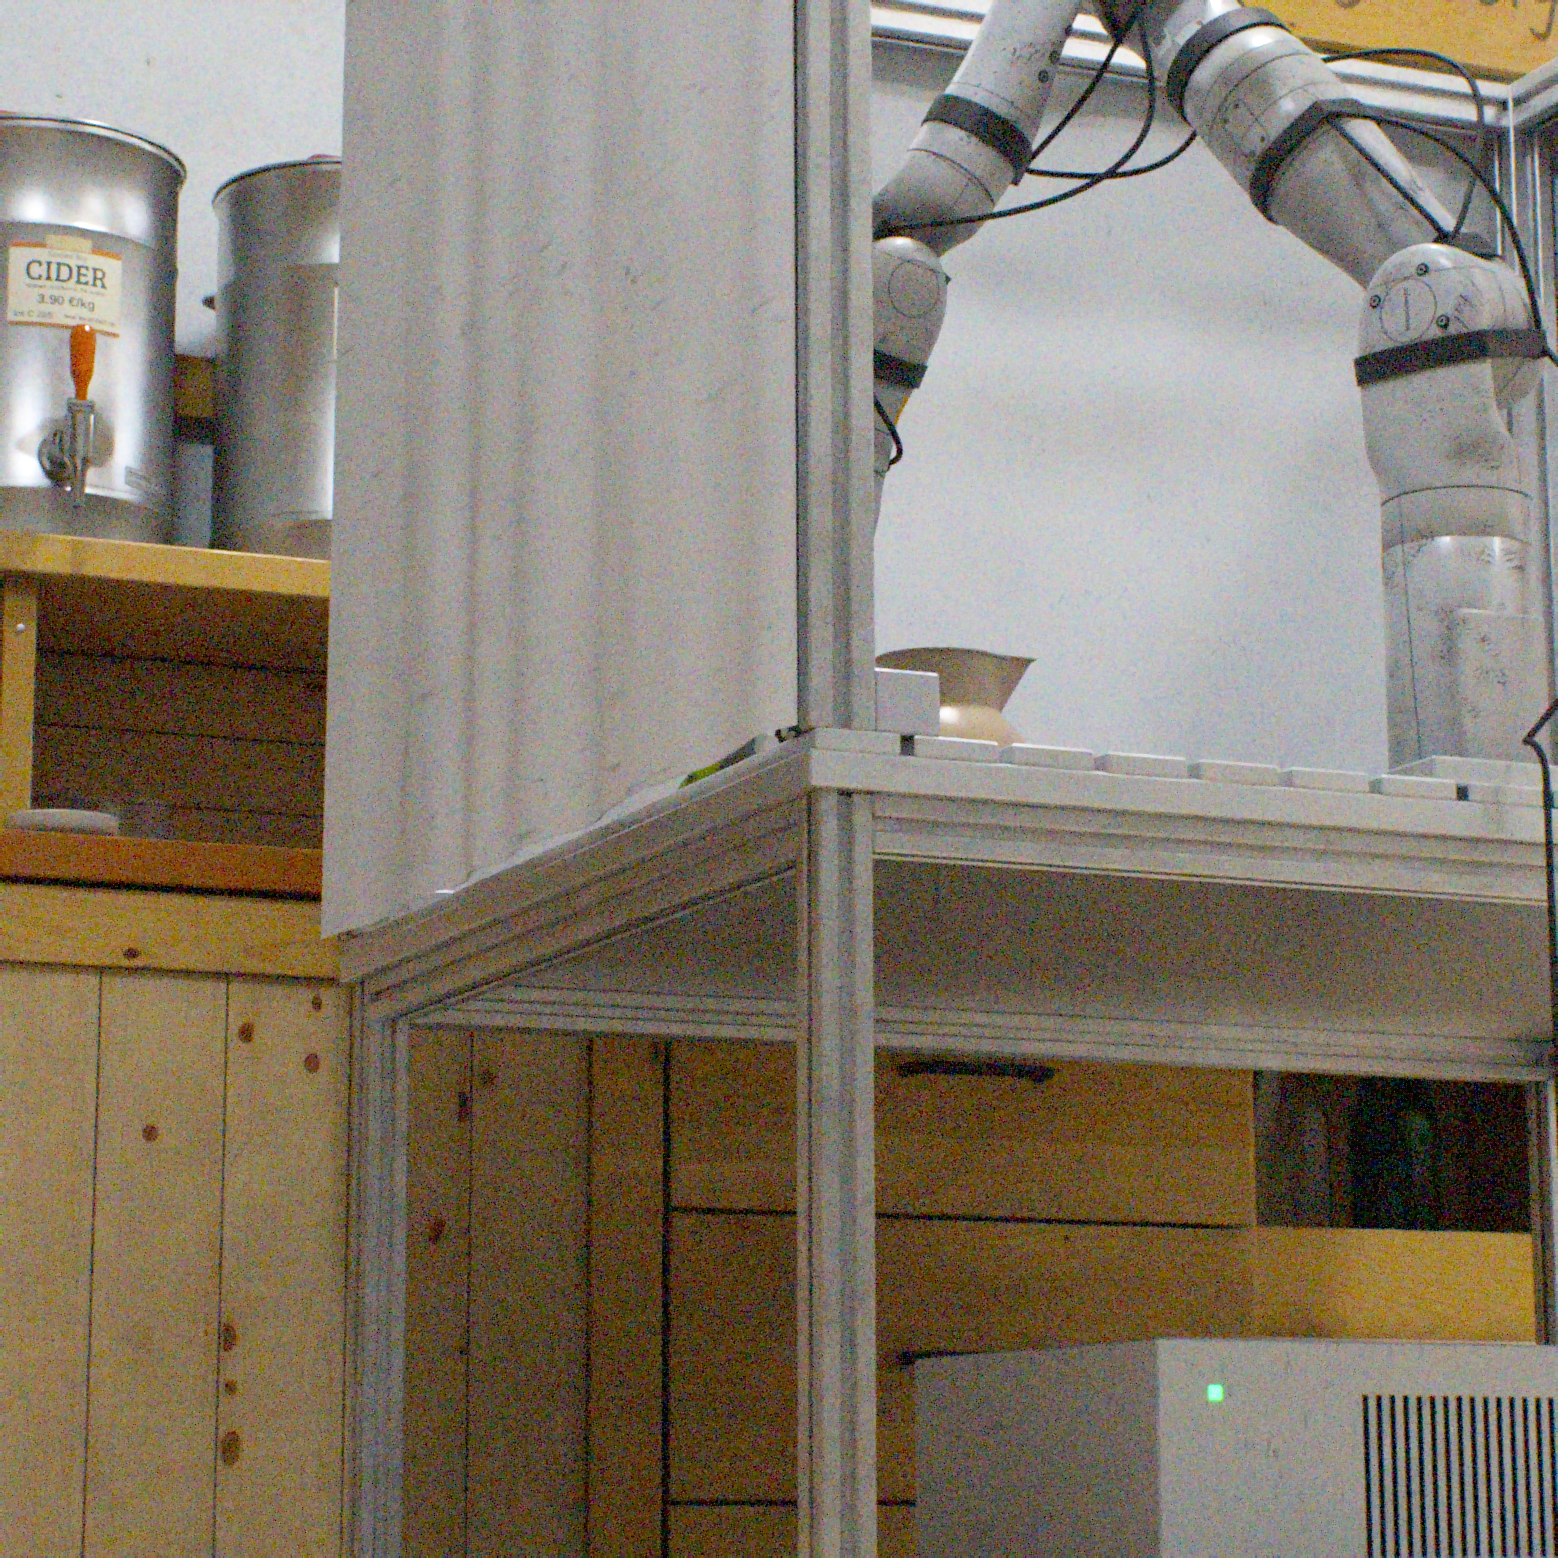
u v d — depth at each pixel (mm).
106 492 3389
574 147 2540
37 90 3743
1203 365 3308
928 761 2159
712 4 2326
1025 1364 2621
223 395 3555
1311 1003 3029
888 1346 3192
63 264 3402
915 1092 3241
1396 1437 2515
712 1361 3131
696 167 2327
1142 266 3299
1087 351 3267
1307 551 3322
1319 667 3308
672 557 2308
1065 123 2643
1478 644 2349
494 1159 3098
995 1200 3253
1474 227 3442
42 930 2983
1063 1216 3274
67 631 3555
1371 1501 2500
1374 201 2499
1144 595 3242
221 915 3039
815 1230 2102
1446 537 2368
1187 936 2683
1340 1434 2499
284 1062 3045
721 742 2230
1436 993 2973
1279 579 3305
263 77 3835
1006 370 3238
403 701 2802
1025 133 2606
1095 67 3278
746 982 2908
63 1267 2951
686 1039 2988
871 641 2158
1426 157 3437
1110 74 3298
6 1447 2912
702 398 2294
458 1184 3082
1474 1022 3146
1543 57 4353
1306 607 3312
